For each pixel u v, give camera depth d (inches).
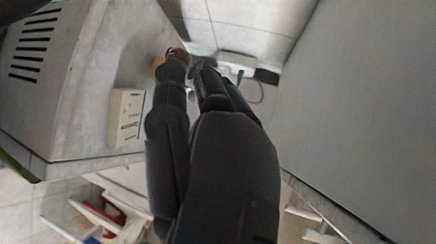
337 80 5.81
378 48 3.26
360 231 2.82
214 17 16.82
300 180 7.56
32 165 9.34
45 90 8.99
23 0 2.44
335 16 6.36
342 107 5.13
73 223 77.07
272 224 3.06
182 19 19.03
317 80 8.11
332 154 5.16
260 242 2.69
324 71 7.31
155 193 3.11
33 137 9.29
